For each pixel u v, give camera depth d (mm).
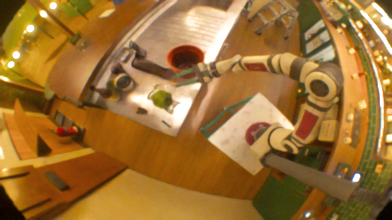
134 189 1005
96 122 1455
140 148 1454
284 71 223
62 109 1430
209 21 728
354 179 446
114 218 489
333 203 464
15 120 463
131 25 513
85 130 1427
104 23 496
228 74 1632
